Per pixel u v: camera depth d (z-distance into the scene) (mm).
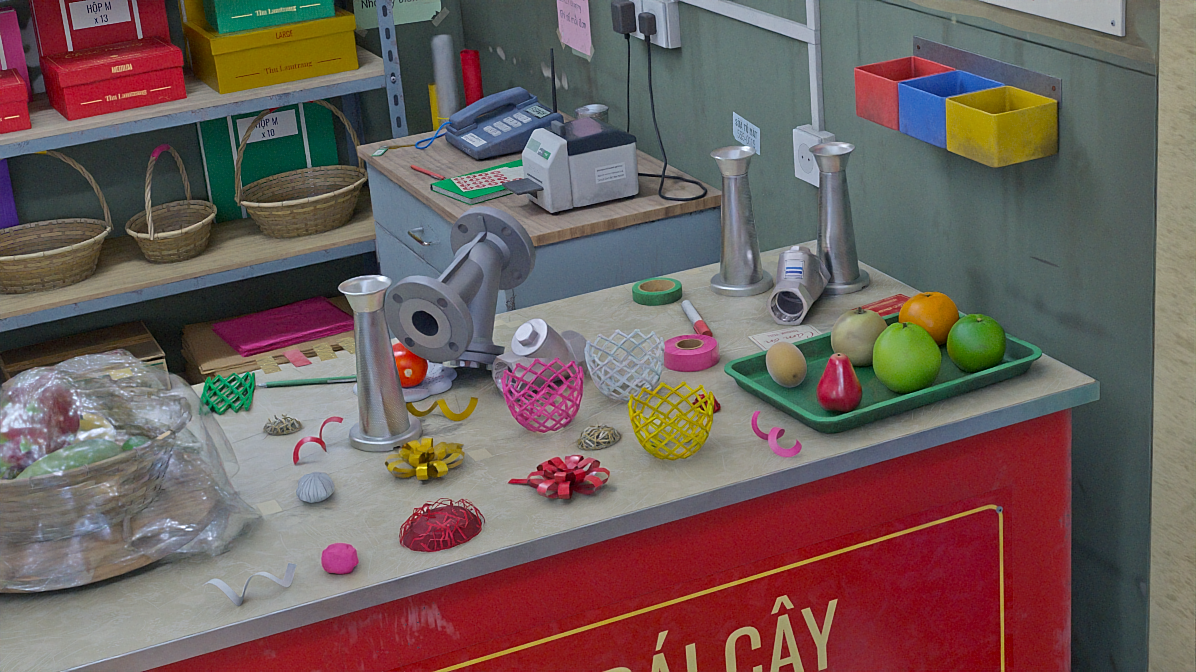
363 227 4445
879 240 3108
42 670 2010
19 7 4317
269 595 2122
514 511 2265
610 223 3490
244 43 4180
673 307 2858
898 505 2418
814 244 3069
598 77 4035
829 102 3158
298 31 4223
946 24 2791
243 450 2501
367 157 4058
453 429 2506
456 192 3676
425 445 2392
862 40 3018
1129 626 2702
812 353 2614
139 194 4555
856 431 2391
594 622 2281
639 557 2281
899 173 3004
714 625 2355
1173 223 2422
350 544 2165
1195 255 2397
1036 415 2443
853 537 2403
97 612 2119
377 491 2349
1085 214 2584
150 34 4357
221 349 4486
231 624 2069
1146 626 2664
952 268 2923
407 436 2467
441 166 3909
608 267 3526
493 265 2646
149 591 2155
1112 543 2696
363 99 4712
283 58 4231
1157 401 2533
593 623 2281
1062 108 2579
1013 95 2668
